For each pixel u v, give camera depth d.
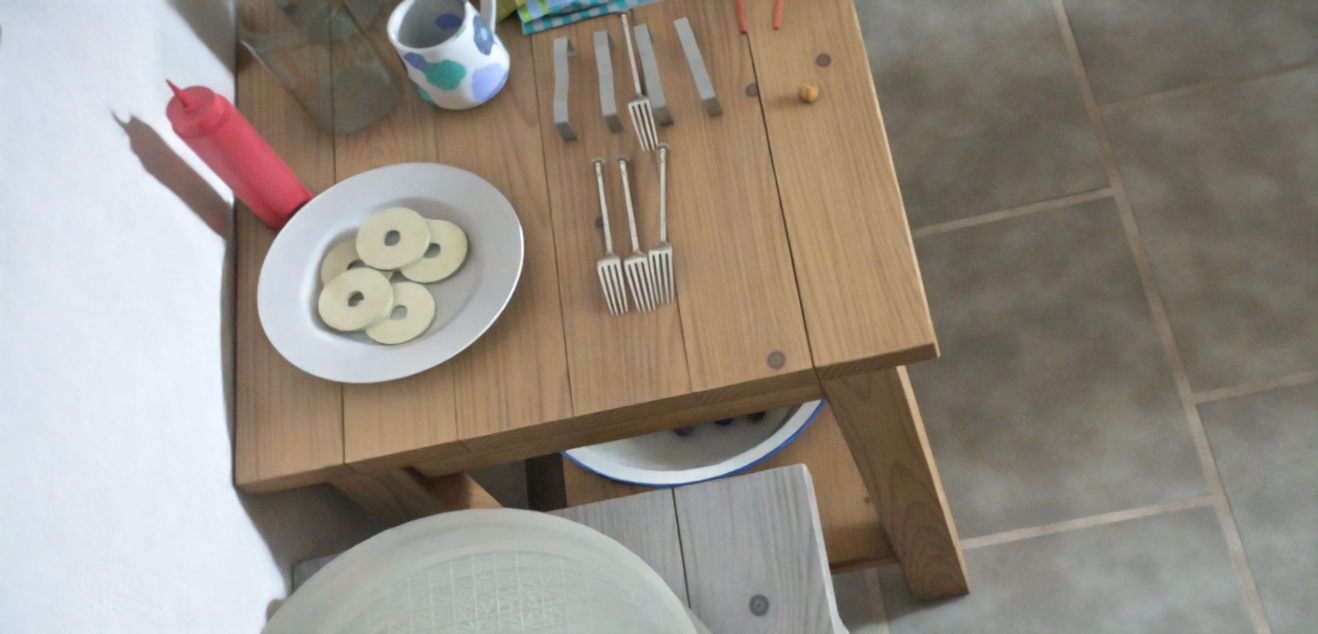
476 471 1.961
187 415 1.265
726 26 1.408
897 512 1.649
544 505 2.140
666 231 1.314
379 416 1.303
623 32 1.432
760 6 1.409
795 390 1.369
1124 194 2.157
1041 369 2.066
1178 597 1.892
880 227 1.277
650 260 1.292
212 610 1.228
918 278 1.249
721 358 1.255
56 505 1.056
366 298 1.339
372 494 1.438
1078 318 2.088
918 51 2.343
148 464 1.186
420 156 1.419
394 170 1.386
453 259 1.343
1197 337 2.038
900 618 1.958
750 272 1.286
